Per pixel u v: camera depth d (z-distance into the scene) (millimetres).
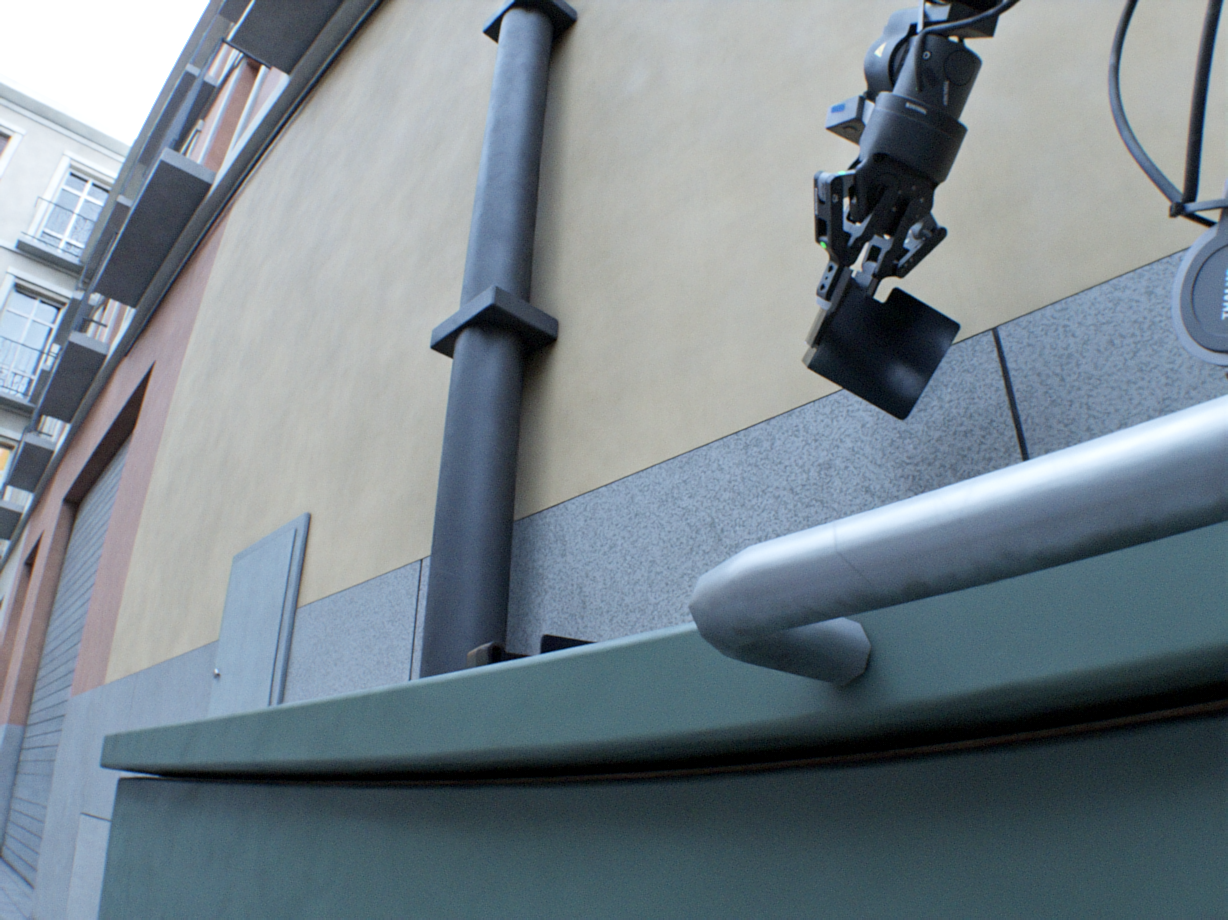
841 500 691
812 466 725
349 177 2187
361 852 207
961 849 101
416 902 183
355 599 1304
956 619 102
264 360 2206
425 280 1514
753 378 816
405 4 2493
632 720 138
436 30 2089
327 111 2755
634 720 138
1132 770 88
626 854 143
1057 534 59
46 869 2688
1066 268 596
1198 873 79
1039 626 94
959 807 103
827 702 112
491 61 1674
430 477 1246
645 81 1164
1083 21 640
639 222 1053
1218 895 76
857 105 615
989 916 95
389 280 1659
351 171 2194
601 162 1177
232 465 2118
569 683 153
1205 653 78
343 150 2355
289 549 1547
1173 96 559
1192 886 79
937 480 629
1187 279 295
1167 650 81
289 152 3015
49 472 7201
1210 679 85
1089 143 608
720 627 85
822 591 74
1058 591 93
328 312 1899
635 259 1032
